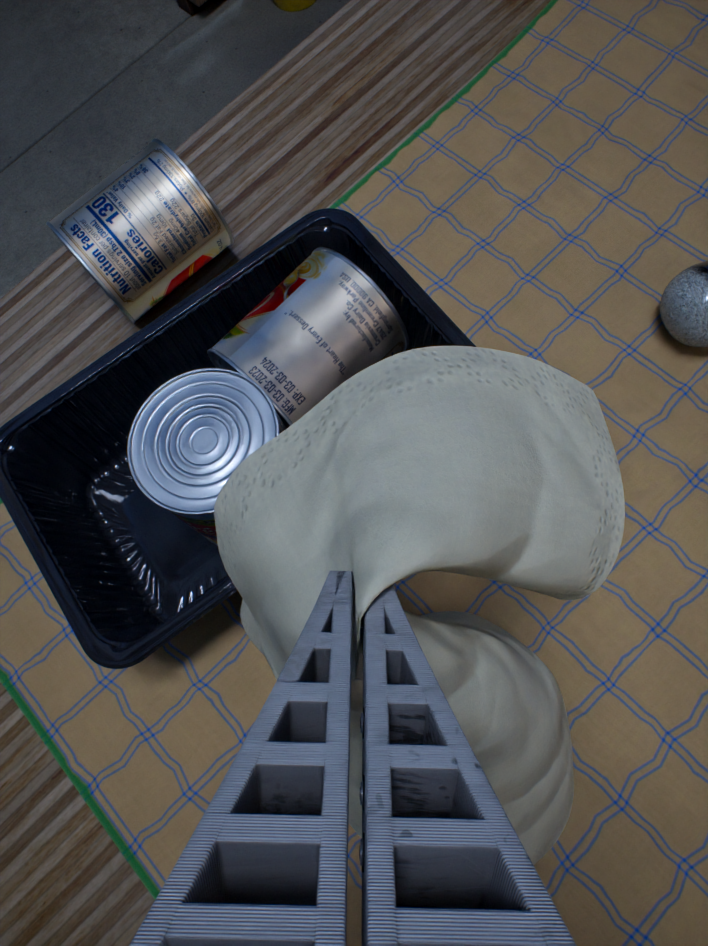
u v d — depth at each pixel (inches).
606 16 21.11
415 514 4.89
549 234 19.09
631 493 16.52
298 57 22.41
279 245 16.83
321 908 2.97
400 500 4.96
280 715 3.86
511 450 5.66
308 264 16.20
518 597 16.15
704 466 16.55
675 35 20.59
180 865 3.11
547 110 20.39
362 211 20.17
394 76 21.62
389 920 2.94
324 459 5.84
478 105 20.79
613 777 14.78
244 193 21.00
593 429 6.81
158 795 15.92
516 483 5.58
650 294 18.12
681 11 20.84
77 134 60.72
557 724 9.28
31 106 62.54
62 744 16.58
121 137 59.91
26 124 61.93
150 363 17.01
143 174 17.62
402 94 21.36
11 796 16.40
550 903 3.01
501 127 20.42
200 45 62.03
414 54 21.79
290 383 15.31
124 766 16.23
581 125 20.06
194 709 16.41
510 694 7.23
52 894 15.61
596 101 20.25
